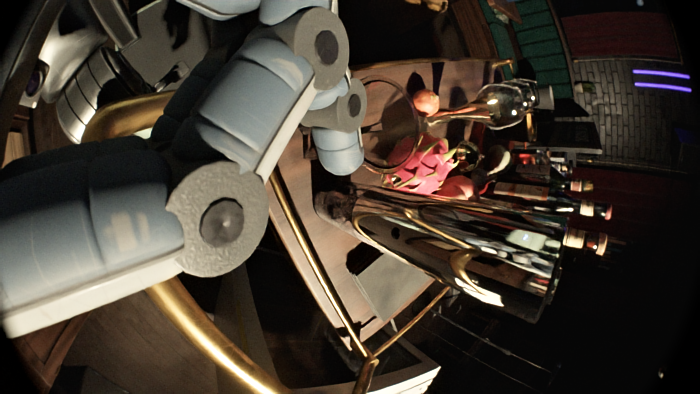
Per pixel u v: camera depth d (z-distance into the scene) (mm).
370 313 341
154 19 424
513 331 2162
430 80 355
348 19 1093
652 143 580
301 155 253
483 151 479
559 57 1183
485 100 253
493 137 508
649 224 675
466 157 358
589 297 1471
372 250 319
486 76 476
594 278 1489
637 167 821
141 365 623
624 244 1063
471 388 1721
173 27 477
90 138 53
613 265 1212
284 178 246
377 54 1225
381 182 318
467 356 1811
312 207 268
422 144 266
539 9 1070
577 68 1114
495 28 1283
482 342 1871
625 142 903
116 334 565
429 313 1848
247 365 107
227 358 97
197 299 848
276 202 244
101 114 58
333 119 63
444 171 271
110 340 531
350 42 1122
